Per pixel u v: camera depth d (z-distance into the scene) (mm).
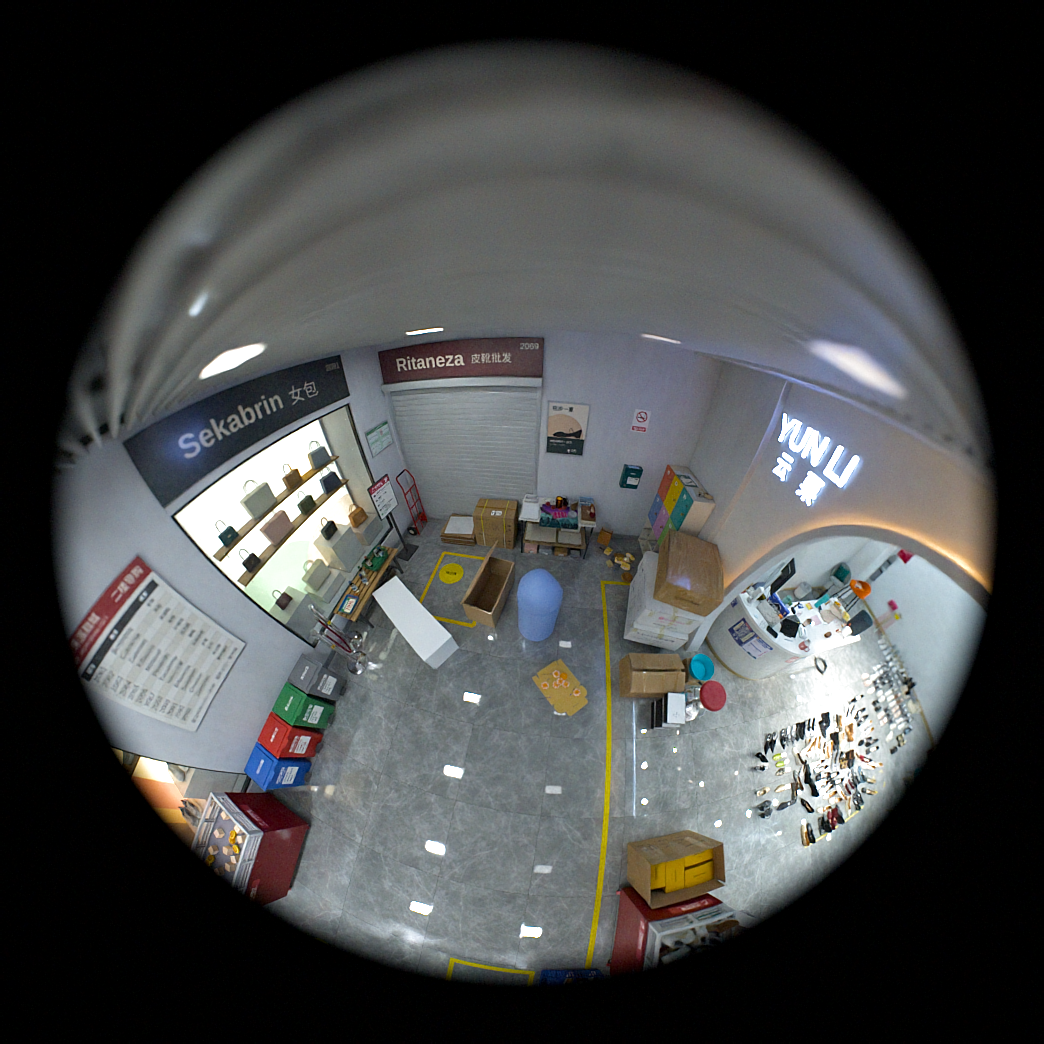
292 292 239
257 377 1150
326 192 63
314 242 138
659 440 2833
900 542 402
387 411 3080
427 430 3235
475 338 2379
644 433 2817
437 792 1319
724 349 1080
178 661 548
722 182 68
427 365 2597
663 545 2526
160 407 411
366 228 139
